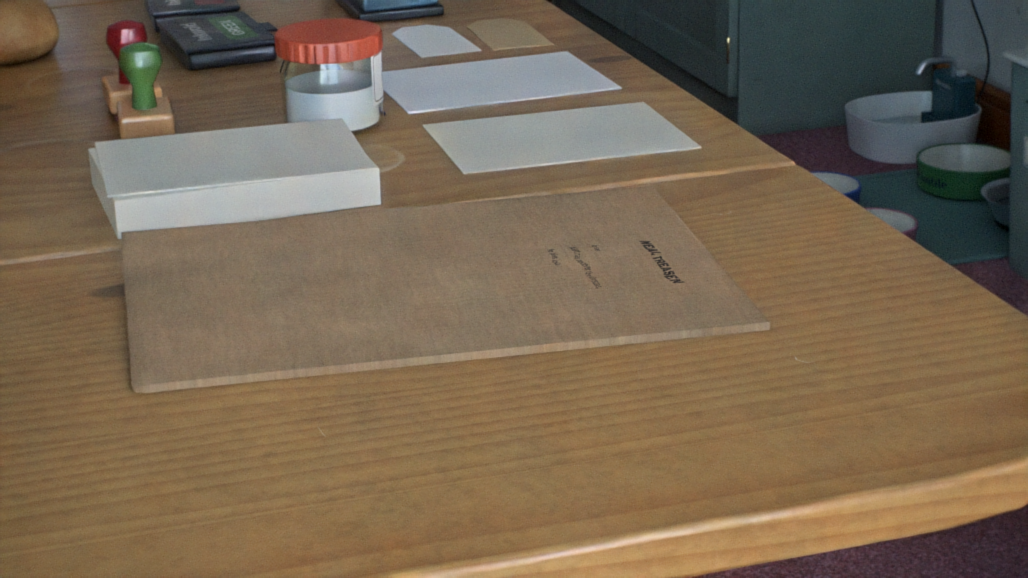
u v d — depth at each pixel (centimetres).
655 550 77.2
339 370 91.7
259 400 89.2
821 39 376.3
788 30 373.5
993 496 81.6
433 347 93.2
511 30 150.6
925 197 342.8
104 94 133.2
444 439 85.0
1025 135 298.7
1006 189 333.4
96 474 82.7
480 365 92.2
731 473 81.4
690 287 99.5
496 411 87.5
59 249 108.2
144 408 88.7
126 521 78.8
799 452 83.0
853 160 363.4
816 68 378.0
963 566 224.4
